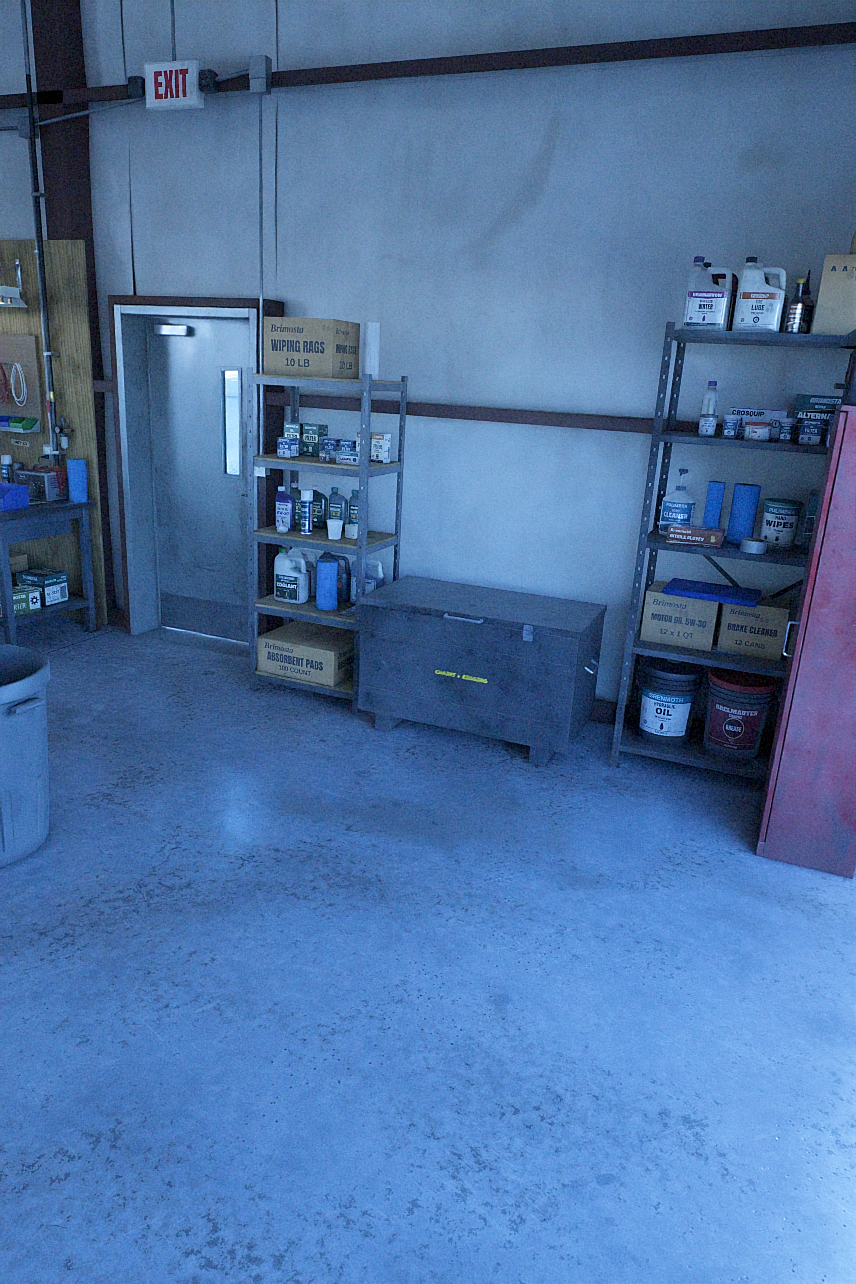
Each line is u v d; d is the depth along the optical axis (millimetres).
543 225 4269
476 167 4333
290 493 4846
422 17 4248
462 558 4906
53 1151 2002
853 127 3686
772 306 3481
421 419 4805
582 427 4279
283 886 3073
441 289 4549
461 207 4407
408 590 4477
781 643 3894
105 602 5792
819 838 3341
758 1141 2137
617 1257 1833
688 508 3960
